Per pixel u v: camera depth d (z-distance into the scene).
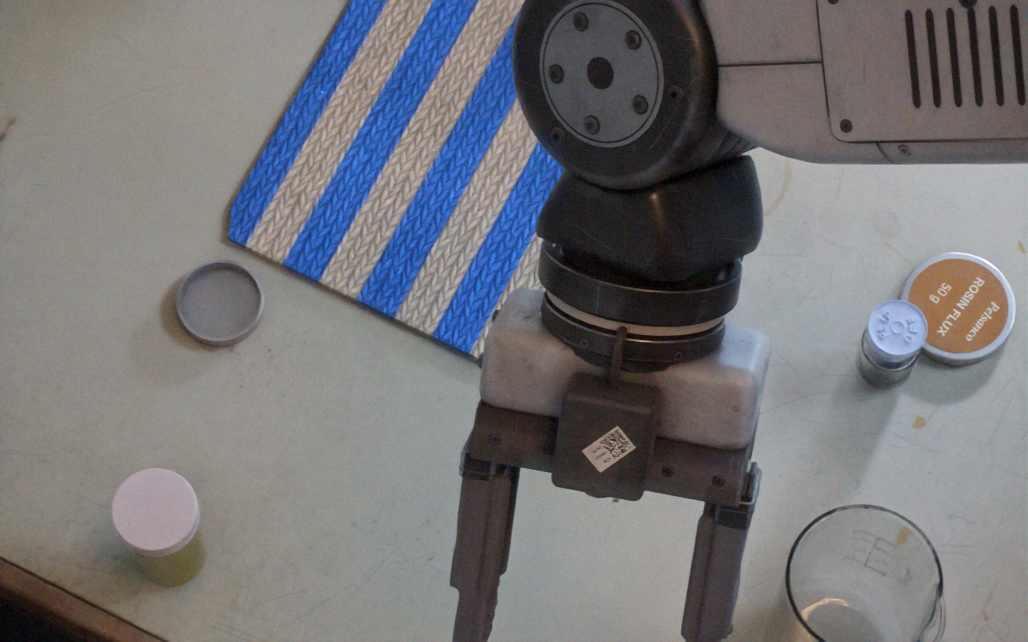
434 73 1.418
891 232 1.393
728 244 0.954
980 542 1.338
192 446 1.354
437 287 1.378
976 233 1.392
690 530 1.340
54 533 1.339
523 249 1.385
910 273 1.376
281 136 1.406
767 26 0.880
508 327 0.971
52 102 1.417
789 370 1.368
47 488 1.347
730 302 0.962
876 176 1.403
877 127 0.864
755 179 0.968
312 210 1.392
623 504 1.344
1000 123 0.838
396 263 1.382
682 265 0.934
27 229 1.393
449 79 1.416
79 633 1.344
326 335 1.374
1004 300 1.371
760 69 0.885
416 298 1.376
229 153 1.407
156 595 1.329
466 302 1.375
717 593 0.998
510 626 1.324
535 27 0.928
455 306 1.374
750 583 1.331
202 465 1.351
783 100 0.883
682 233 0.932
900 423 1.358
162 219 1.395
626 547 1.337
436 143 1.404
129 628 1.323
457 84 1.415
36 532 1.340
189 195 1.399
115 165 1.405
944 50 0.844
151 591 1.330
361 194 1.395
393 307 1.374
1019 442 1.355
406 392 1.364
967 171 1.404
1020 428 1.357
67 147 1.408
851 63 0.864
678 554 1.336
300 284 1.383
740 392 0.958
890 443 1.355
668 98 0.902
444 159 1.401
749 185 0.965
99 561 1.335
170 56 1.426
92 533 1.339
